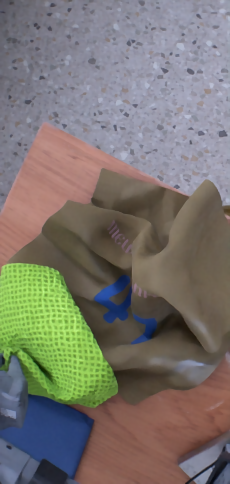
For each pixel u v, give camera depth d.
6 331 0.357
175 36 1.231
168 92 1.232
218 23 1.238
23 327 0.348
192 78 1.236
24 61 1.203
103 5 1.216
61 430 0.411
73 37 1.212
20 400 0.265
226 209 0.511
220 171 1.244
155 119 1.231
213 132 1.241
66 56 1.212
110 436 0.421
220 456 0.343
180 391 0.425
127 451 0.422
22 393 0.275
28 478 0.189
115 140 1.225
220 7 1.238
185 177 1.238
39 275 0.374
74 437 0.412
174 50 1.232
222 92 1.241
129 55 1.224
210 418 0.427
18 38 1.200
